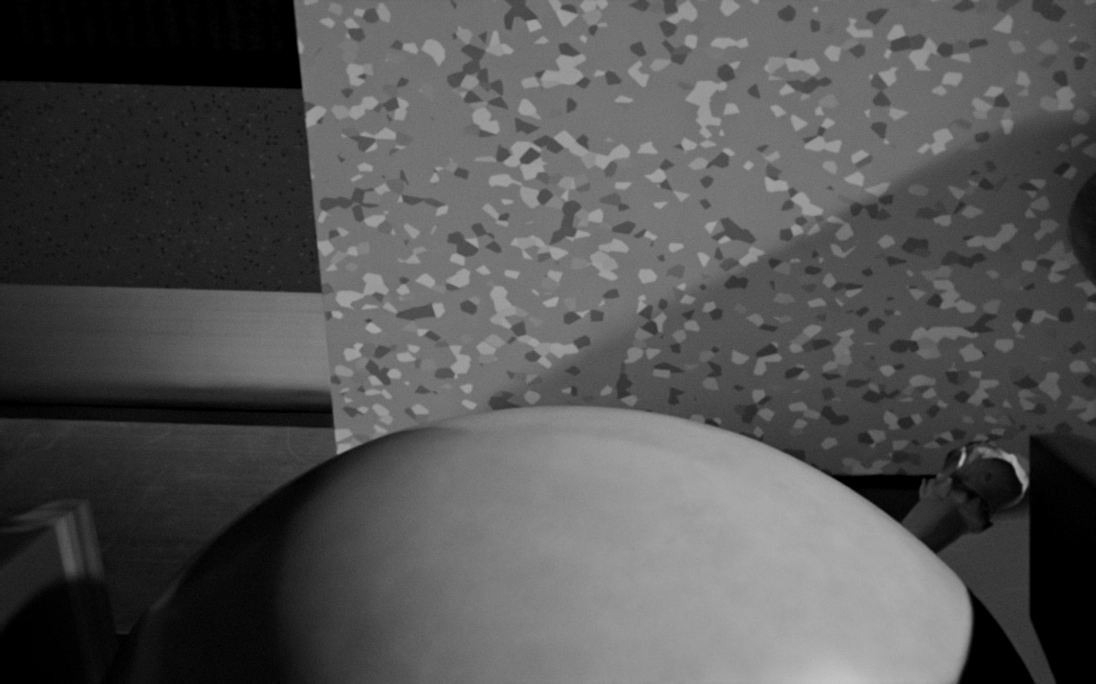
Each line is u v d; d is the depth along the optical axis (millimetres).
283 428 1463
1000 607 318
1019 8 303
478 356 345
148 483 1412
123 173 1392
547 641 75
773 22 307
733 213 326
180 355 1467
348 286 339
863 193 322
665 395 346
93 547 99
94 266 1436
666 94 315
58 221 1417
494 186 326
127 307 1450
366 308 341
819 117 315
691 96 315
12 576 90
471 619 75
